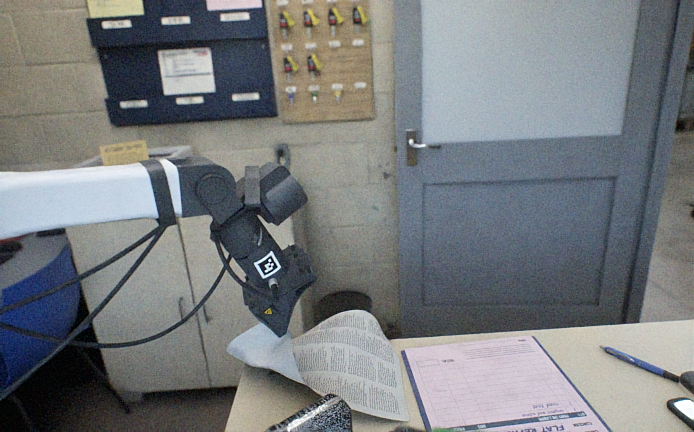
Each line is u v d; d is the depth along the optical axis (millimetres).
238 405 655
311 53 1896
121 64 1899
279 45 1882
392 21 1875
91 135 2000
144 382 1942
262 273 583
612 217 1933
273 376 710
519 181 1926
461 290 2124
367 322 753
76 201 452
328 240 2200
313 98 1958
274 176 567
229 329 1864
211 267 1767
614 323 2105
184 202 500
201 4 1830
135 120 1939
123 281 468
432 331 2197
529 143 1855
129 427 1871
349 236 2195
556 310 2106
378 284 2288
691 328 763
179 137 2013
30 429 1475
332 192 2118
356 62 1913
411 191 1964
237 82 1936
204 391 2050
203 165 501
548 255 2030
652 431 569
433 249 2064
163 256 1746
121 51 1882
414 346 761
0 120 1968
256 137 2022
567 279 2063
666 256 3031
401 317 2183
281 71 1917
